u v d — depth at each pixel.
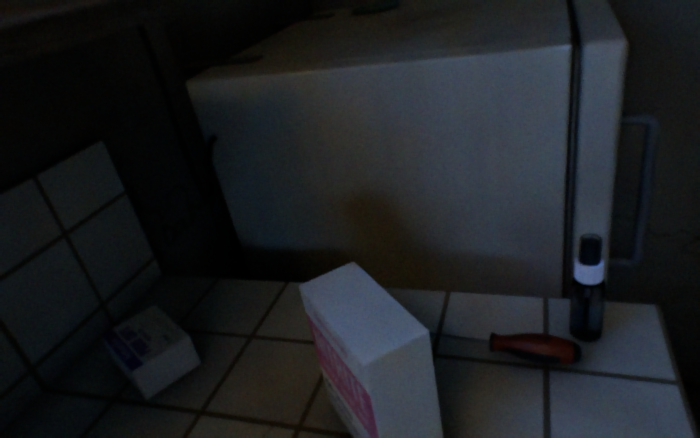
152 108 0.700
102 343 0.598
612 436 0.397
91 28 0.359
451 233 0.679
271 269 0.813
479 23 0.689
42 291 0.541
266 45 0.817
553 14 0.658
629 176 1.163
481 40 0.604
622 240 1.247
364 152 0.654
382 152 0.647
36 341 0.536
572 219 0.628
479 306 0.546
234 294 0.639
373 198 0.687
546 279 0.673
